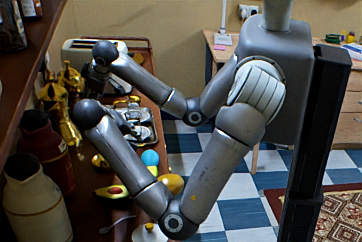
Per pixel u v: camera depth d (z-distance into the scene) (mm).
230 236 2390
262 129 848
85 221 1094
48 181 896
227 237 2379
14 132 577
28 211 864
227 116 819
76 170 1253
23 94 638
